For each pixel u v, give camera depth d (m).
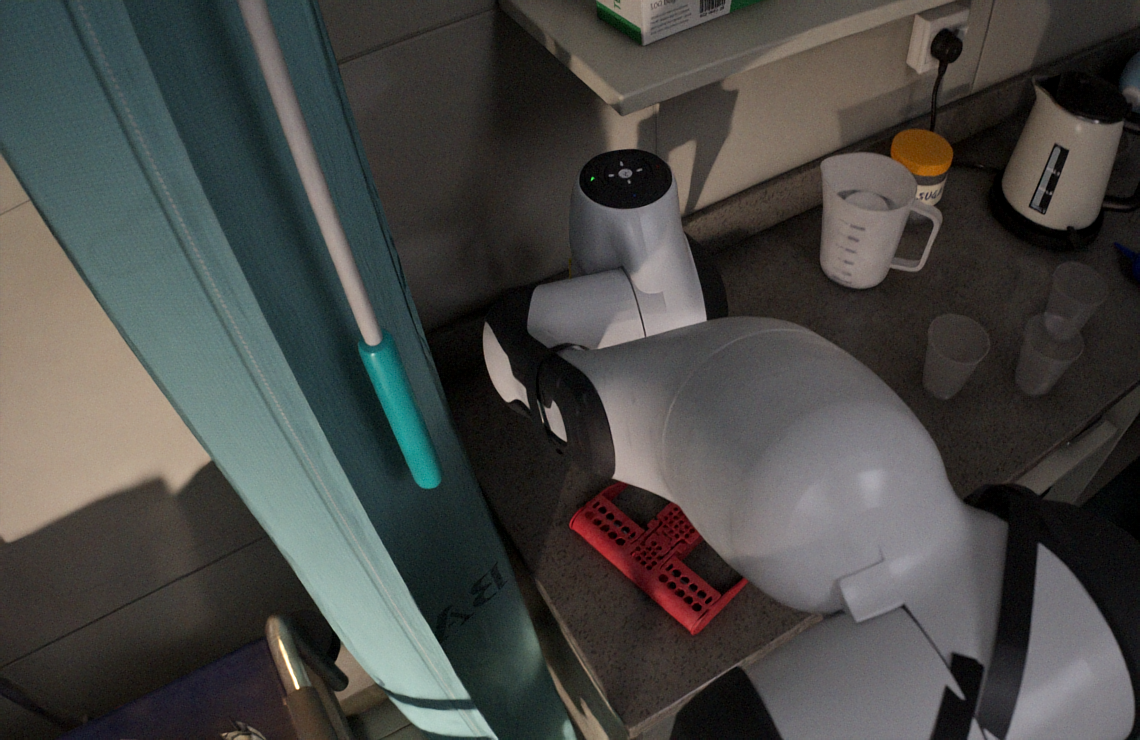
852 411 0.318
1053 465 1.376
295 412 0.419
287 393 0.408
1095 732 0.273
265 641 0.919
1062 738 0.270
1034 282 1.125
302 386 0.488
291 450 0.441
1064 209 1.117
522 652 0.910
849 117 1.156
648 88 0.637
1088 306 1.094
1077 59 1.347
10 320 0.700
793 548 0.312
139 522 0.964
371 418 0.544
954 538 0.316
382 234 0.477
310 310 0.457
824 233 1.102
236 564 1.117
